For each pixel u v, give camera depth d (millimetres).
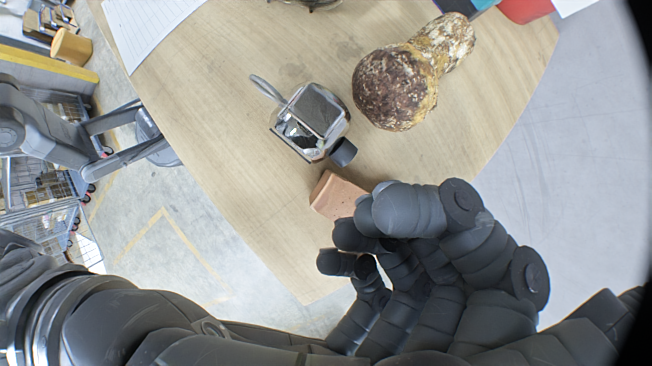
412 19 93
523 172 165
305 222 138
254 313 1229
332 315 1071
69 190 1401
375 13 102
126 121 825
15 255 104
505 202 243
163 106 158
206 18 138
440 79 95
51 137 361
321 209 111
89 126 641
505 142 195
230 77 139
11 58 548
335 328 60
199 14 139
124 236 1492
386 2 97
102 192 1509
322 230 135
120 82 1301
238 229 153
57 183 1331
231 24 133
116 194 1445
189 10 140
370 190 123
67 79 1085
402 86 66
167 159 946
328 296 1064
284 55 127
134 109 812
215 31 137
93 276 50
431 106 68
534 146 123
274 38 126
